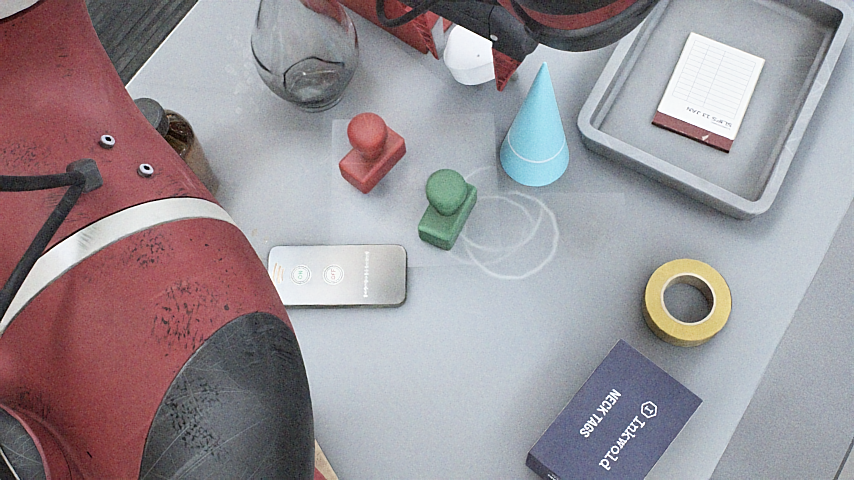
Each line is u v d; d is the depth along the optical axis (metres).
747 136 0.825
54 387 0.363
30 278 0.370
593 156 0.828
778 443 1.577
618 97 0.843
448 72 0.864
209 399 0.368
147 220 0.389
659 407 0.694
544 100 0.729
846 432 1.579
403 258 0.788
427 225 0.776
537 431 0.740
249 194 0.824
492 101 0.851
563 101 0.849
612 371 0.705
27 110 0.399
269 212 0.817
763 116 0.832
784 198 0.807
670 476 0.724
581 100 0.849
